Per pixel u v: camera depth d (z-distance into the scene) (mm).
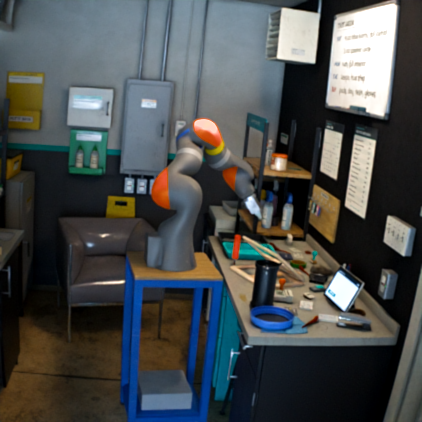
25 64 4170
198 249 4704
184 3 4206
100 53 4225
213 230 4183
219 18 4266
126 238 4298
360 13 2792
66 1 4088
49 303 4385
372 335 2222
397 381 2131
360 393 2279
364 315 2415
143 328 4156
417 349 2038
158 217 4599
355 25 2865
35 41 4136
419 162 2153
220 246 3279
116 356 3677
